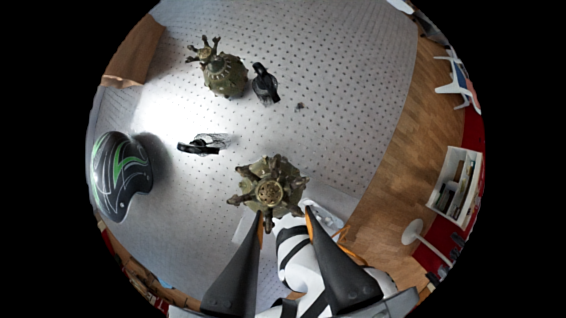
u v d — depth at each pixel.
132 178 0.325
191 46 0.214
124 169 0.297
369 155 0.495
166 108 0.435
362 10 0.417
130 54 0.262
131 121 0.427
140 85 0.410
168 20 0.372
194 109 0.443
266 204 0.153
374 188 1.422
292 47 0.434
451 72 1.297
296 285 0.256
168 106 0.434
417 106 1.337
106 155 0.244
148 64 0.393
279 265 0.297
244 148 0.469
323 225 0.418
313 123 0.471
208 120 0.451
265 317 0.170
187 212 0.487
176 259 0.515
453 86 0.999
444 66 1.281
